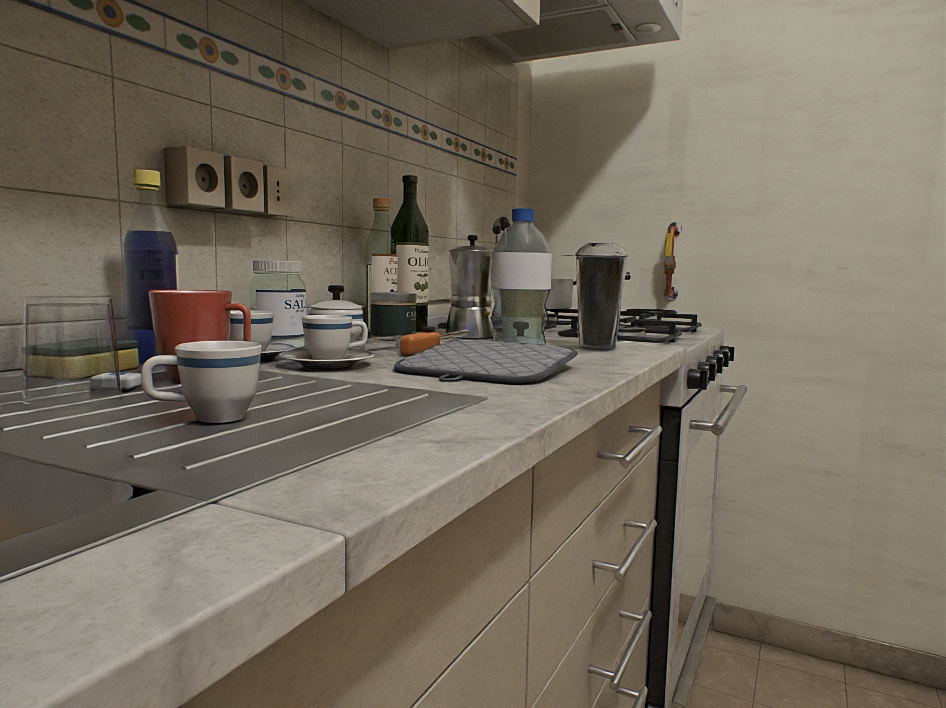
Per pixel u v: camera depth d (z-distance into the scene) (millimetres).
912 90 1582
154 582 255
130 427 485
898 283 1633
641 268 1912
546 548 677
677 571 1229
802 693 1642
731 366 1828
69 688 192
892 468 1680
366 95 1276
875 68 1611
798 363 1752
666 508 1212
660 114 1845
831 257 1692
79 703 194
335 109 1194
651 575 1237
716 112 1779
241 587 252
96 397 590
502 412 572
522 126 1965
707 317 1843
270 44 1049
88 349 687
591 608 854
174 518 319
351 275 1276
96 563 270
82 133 796
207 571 264
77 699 193
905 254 1621
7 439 447
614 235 1937
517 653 625
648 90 1853
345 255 1255
